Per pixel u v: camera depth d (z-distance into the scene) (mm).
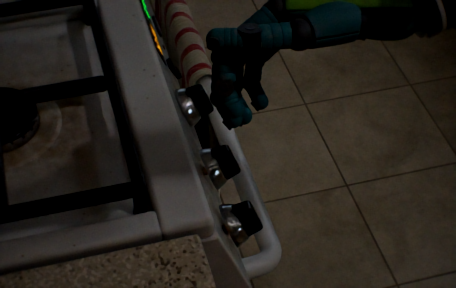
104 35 952
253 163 2074
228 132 1059
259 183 2026
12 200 787
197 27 2471
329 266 1849
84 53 945
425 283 1816
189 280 709
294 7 573
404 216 1952
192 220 751
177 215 755
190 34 1191
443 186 2020
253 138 2137
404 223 1937
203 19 2499
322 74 2318
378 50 2394
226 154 880
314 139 2135
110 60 870
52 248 728
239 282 827
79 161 824
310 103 2233
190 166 799
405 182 2029
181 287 704
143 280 709
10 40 962
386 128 2164
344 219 1946
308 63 2352
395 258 1865
